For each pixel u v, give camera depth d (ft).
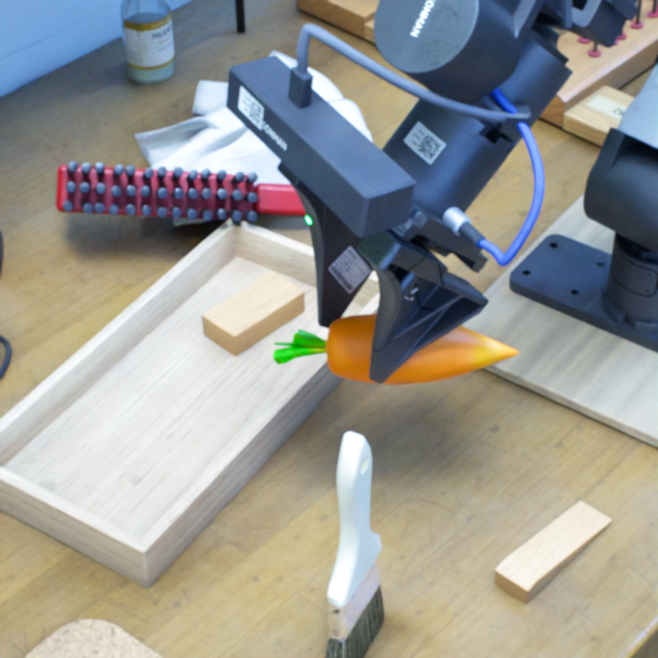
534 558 3.061
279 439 3.343
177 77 4.528
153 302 3.595
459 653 2.939
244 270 3.814
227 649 2.953
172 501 3.229
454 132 2.621
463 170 2.641
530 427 3.401
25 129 4.329
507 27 2.474
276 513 3.217
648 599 3.032
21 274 3.834
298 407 3.369
